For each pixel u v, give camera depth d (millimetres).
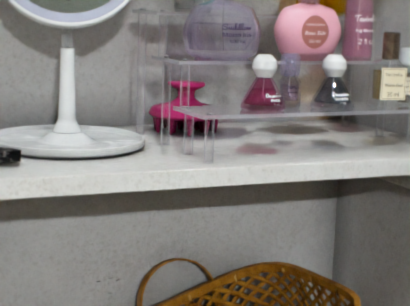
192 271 1203
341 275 1277
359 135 1112
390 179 1129
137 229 1158
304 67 1219
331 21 1009
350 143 1047
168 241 1180
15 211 1086
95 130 1031
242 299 1244
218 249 1214
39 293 1118
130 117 1127
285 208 1247
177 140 1023
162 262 1165
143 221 1160
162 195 1165
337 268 1286
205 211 1195
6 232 1086
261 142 1031
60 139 934
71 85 941
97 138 979
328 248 1289
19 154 843
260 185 1223
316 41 1003
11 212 1085
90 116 1105
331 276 1300
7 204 1081
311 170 915
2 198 786
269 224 1240
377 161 948
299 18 995
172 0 1123
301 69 1218
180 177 855
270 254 1250
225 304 1199
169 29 1128
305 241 1270
